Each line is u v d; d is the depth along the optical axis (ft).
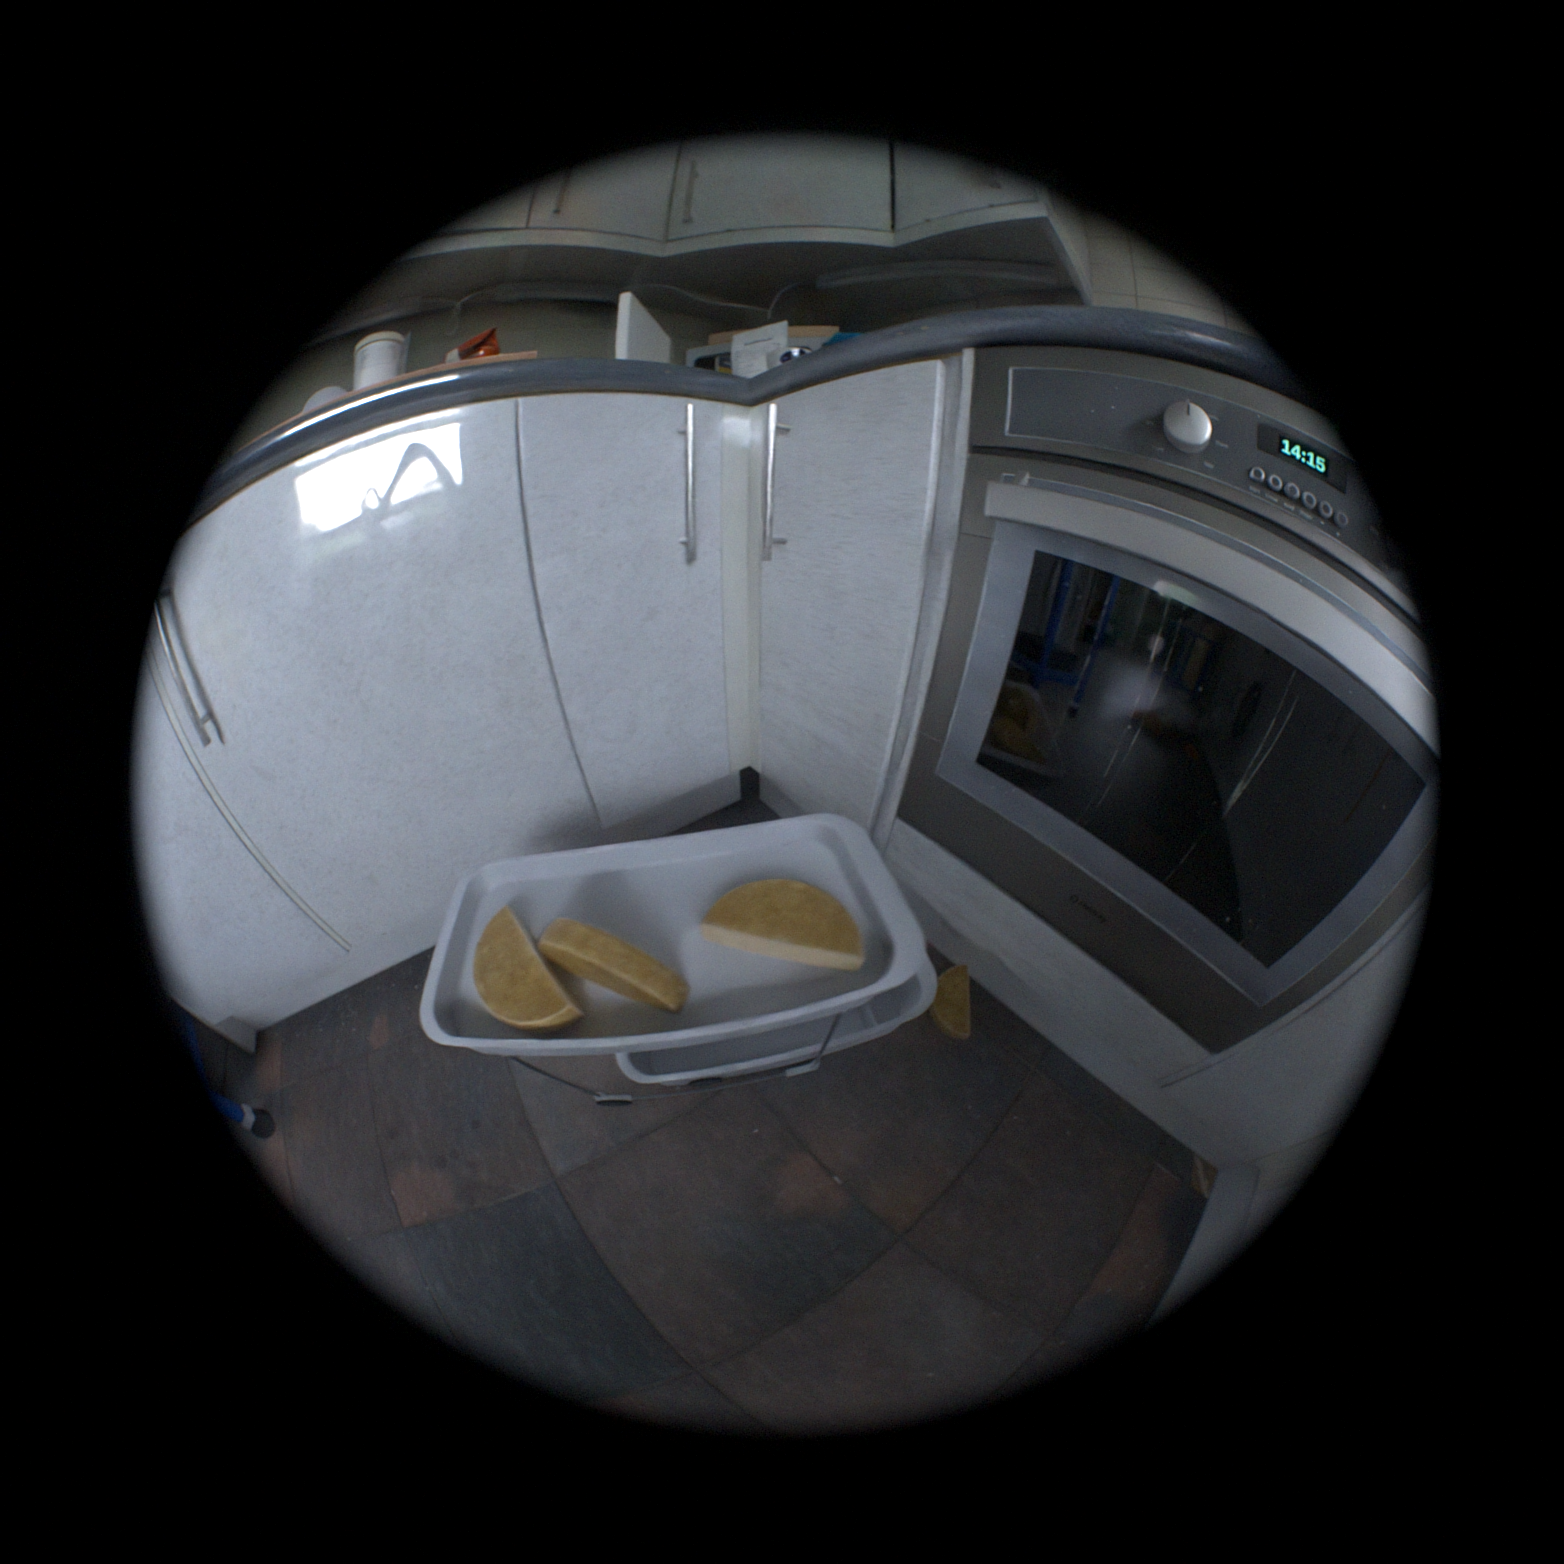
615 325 1.418
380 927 1.259
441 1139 0.833
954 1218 0.840
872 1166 1.112
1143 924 0.869
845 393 0.945
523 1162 0.916
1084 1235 0.551
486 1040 0.589
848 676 1.653
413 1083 1.002
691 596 1.770
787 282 1.231
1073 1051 1.377
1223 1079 0.529
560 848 1.991
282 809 0.692
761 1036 1.643
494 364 0.525
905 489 1.025
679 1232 0.818
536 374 0.655
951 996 1.742
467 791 1.442
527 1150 0.973
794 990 0.899
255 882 0.585
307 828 0.820
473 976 0.723
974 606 1.049
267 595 0.378
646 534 1.432
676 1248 0.750
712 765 2.498
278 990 0.753
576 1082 1.331
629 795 2.165
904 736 1.598
